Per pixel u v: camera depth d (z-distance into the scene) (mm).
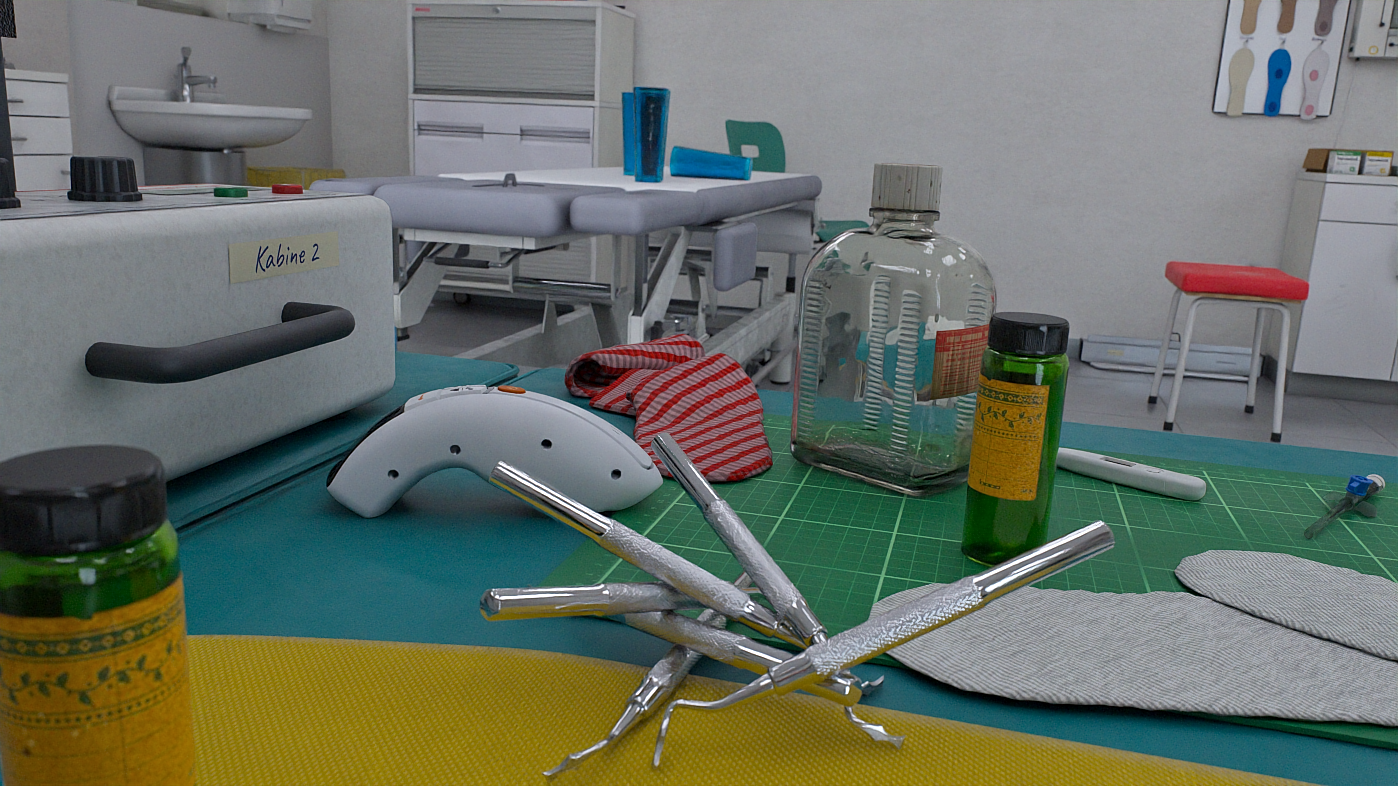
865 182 4468
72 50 3625
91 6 3681
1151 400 3622
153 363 410
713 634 320
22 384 389
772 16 4424
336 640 348
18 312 384
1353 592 412
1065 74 4179
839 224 4165
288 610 372
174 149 4117
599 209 1799
